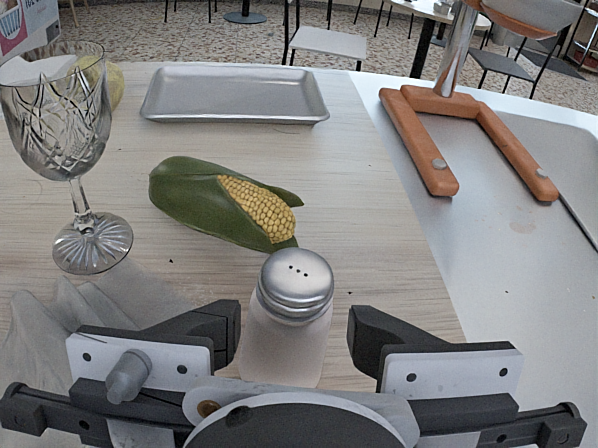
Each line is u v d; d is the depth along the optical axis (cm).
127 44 300.6
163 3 401.5
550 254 40.8
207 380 8.9
